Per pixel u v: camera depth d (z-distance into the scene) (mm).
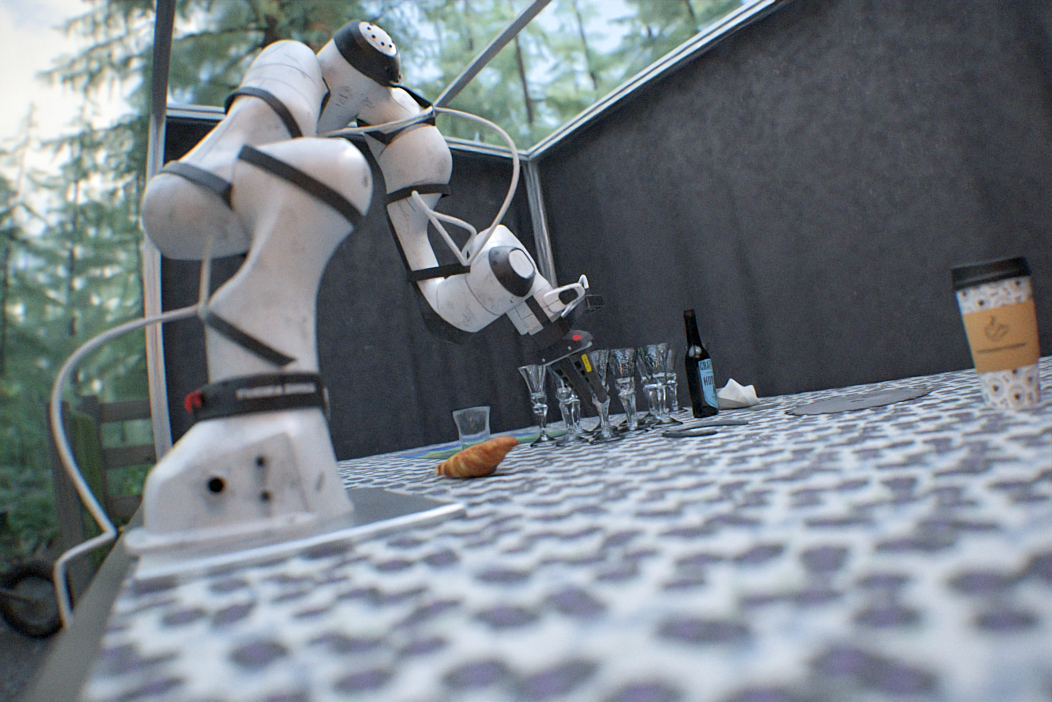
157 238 466
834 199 1131
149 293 1093
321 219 485
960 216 902
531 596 245
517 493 545
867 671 125
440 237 1702
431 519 437
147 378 10795
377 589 280
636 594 227
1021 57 760
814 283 1189
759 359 1326
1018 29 754
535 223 1919
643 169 1582
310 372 483
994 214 853
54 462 1693
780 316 1266
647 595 223
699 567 245
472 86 21926
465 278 780
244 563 338
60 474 1700
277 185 463
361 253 1515
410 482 752
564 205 1870
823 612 169
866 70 1025
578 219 1825
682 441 748
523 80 18334
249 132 522
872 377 1090
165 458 405
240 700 156
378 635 214
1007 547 170
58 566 338
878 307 1079
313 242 488
